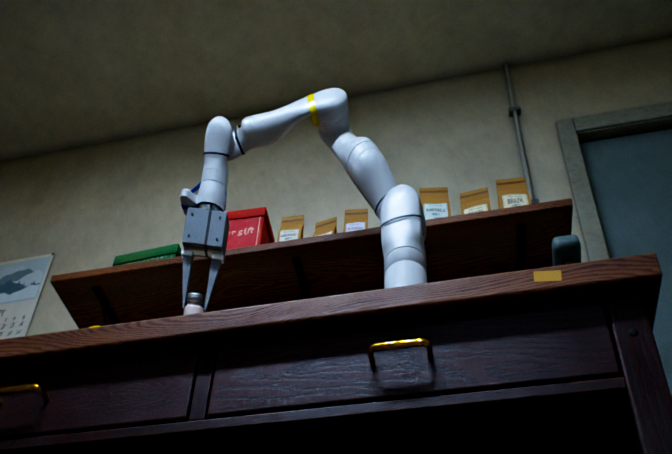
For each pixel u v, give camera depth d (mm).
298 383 1105
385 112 2649
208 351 1189
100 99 2819
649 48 2530
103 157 2888
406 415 1047
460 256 1878
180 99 2803
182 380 1161
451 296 1100
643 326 1027
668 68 2443
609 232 2108
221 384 1138
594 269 1070
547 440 1072
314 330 1154
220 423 1095
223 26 2592
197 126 2871
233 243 2017
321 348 1137
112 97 2811
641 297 1058
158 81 2754
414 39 2591
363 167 1573
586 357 1020
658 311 1908
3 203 2850
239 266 1940
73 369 1230
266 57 2666
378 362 1095
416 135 2529
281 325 1149
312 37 2604
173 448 1135
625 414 1001
